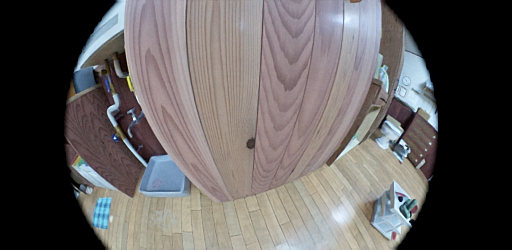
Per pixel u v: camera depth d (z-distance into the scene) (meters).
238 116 0.187
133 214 0.262
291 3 0.073
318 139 0.352
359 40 0.120
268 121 0.216
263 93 0.172
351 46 0.134
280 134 0.255
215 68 0.124
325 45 0.132
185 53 0.096
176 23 0.063
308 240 0.308
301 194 0.568
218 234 0.360
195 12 0.062
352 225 0.284
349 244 0.185
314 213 0.443
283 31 0.108
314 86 0.192
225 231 0.381
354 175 0.611
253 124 0.209
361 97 0.298
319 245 0.262
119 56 0.168
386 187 0.369
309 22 0.098
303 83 0.180
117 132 0.326
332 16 0.084
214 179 0.302
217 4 0.063
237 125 0.199
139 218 0.266
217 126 0.186
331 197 0.508
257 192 0.526
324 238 0.290
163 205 0.419
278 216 0.461
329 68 0.170
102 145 0.207
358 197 0.435
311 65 0.158
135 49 0.055
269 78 0.157
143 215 0.299
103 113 0.221
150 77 0.092
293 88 0.182
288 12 0.085
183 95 0.131
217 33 0.093
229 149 0.233
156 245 0.183
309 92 0.199
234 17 0.082
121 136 0.360
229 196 0.450
